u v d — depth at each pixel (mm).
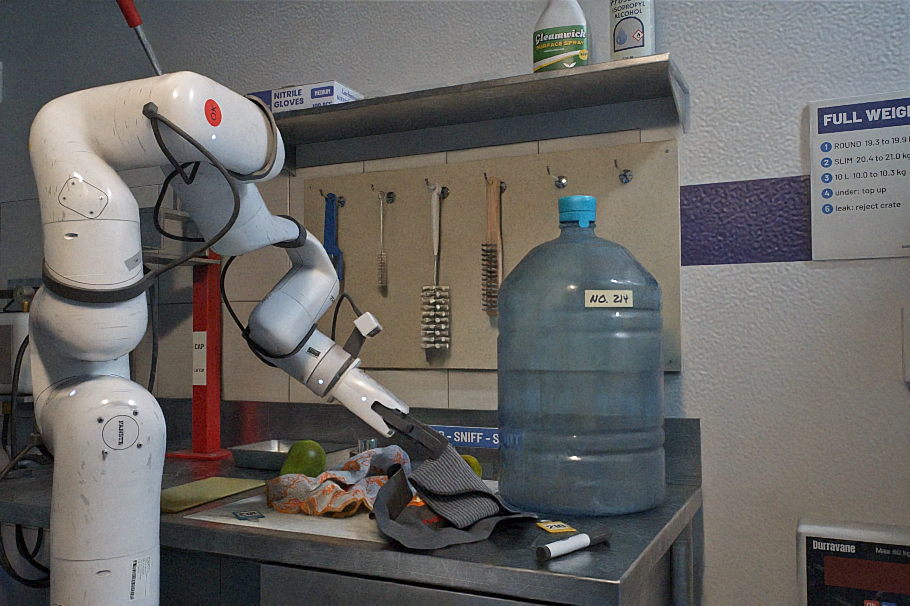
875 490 1302
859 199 1317
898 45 1303
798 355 1356
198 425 1793
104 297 716
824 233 1338
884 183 1302
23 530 2181
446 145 1654
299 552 1061
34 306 776
